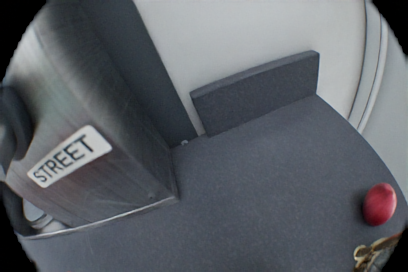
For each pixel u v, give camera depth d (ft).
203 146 0.635
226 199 0.480
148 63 0.424
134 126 0.403
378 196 0.250
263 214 0.420
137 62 0.412
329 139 0.492
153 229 0.475
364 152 0.412
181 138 0.654
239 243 0.389
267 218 0.410
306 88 0.605
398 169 0.609
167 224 0.475
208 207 0.479
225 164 0.558
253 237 0.389
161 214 0.502
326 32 0.487
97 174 0.328
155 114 0.547
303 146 0.510
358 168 0.393
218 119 0.594
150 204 0.474
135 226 0.495
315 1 0.385
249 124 0.639
